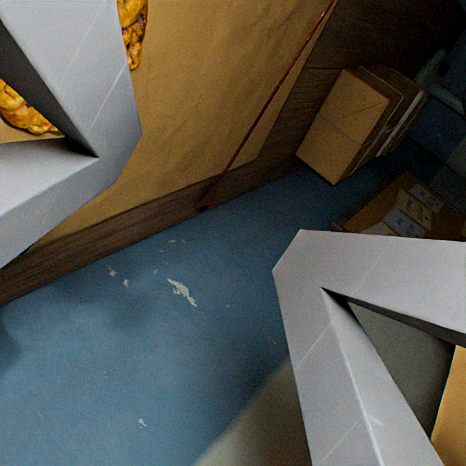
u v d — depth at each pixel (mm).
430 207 849
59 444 262
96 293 365
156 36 246
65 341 319
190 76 302
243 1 286
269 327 422
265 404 353
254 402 350
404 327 518
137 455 278
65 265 346
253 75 371
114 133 56
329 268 63
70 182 50
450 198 994
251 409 343
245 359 380
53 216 51
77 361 311
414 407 421
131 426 292
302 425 351
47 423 268
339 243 64
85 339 328
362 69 575
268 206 594
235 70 343
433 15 712
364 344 57
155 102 292
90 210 319
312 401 52
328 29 423
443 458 137
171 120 323
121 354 332
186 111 330
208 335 383
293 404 364
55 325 325
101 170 61
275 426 340
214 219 518
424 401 434
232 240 502
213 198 485
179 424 308
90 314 347
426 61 927
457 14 868
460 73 1121
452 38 1016
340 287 59
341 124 564
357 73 546
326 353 54
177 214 454
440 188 1016
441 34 876
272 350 401
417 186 910
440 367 489
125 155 69
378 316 512
